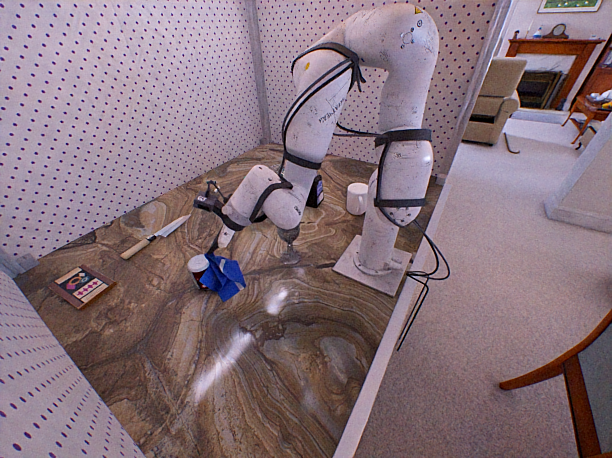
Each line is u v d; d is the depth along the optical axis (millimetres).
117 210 1022
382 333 601
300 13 1118
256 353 575
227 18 1141
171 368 555
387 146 440
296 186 573
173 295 712
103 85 847
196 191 1174
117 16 815
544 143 3494
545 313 1476
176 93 1064
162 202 1109
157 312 670
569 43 4152
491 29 800
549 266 1755
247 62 1319
